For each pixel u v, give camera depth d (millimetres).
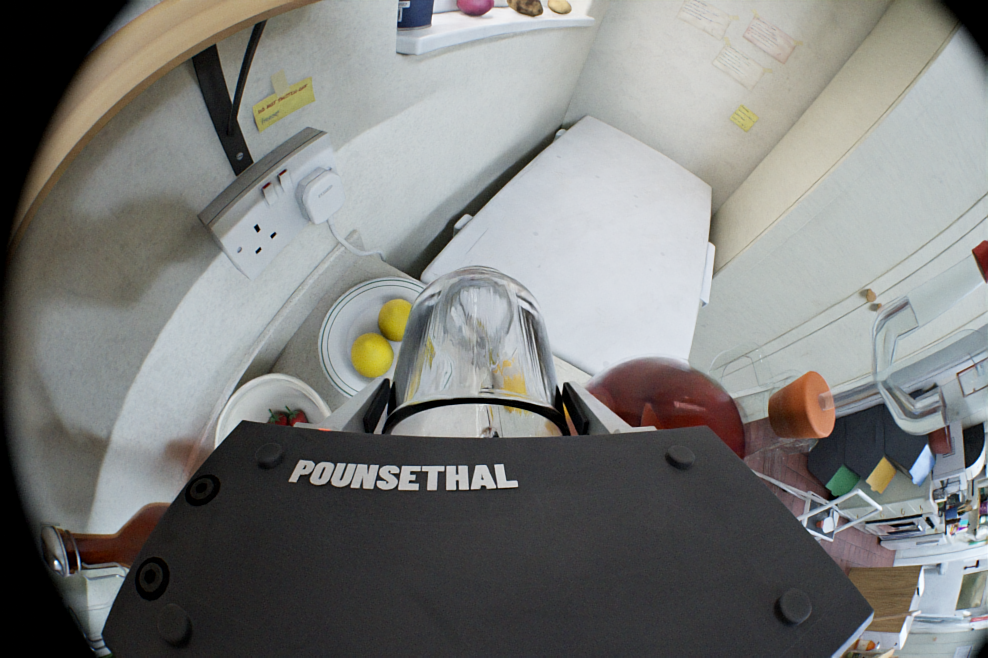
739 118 724
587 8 515
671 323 607
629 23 613
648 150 892
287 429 53
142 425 148
